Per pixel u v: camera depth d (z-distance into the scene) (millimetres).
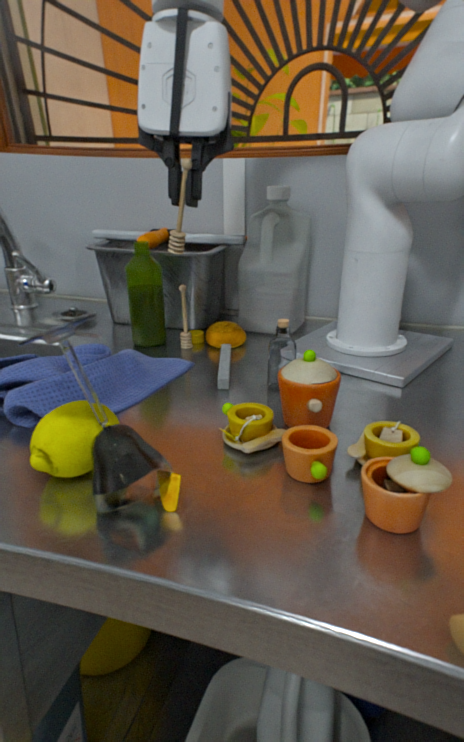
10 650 563
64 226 1135
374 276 752
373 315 775
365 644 351
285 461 517
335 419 632
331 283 993
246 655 392
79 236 1133
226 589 387
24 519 467
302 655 373
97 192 1079
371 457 524
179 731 982
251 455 556
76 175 1080
